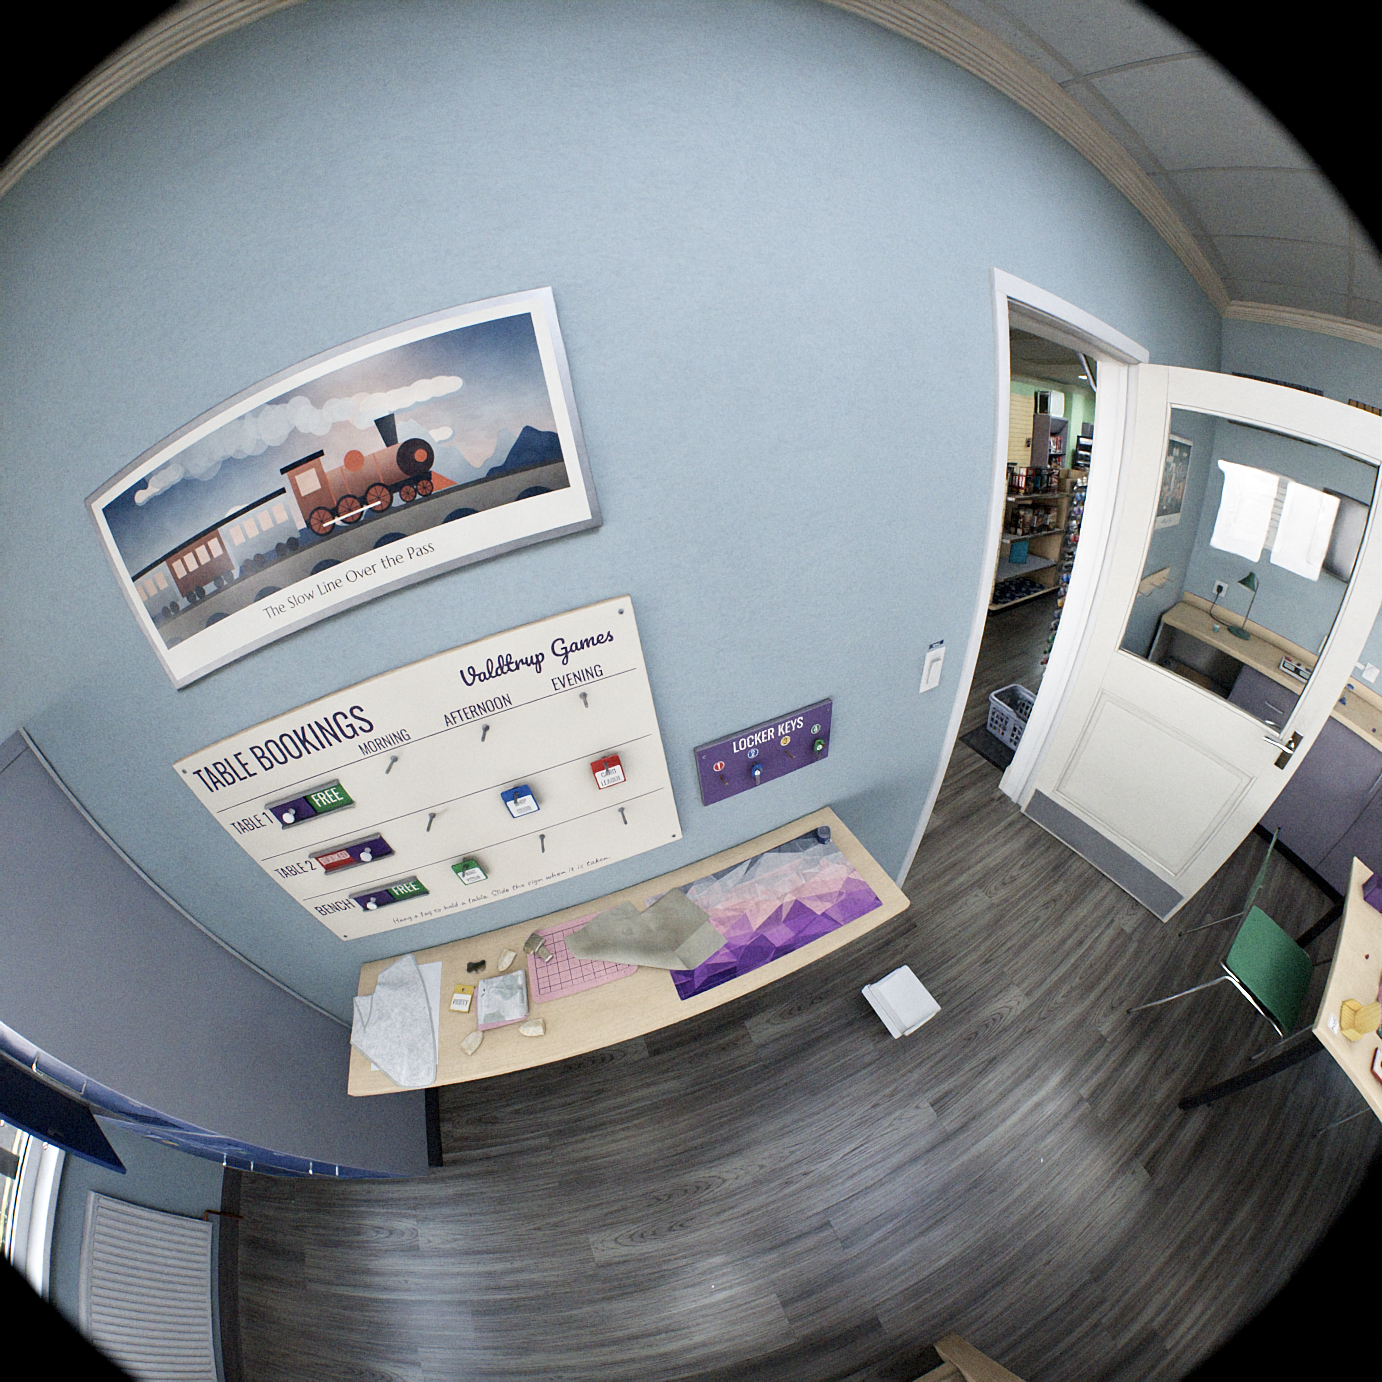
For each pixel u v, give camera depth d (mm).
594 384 466
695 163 322
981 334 545
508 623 594
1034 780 1713
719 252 404
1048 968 1165
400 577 498
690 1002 727
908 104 264
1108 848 1326
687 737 806
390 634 542
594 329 428
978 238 432
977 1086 938
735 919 861
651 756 773
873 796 1145
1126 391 757
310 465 388
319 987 868
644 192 337
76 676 346
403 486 444
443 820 701
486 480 476
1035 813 1703
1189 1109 466
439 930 876
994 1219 562
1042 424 4793
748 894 907
